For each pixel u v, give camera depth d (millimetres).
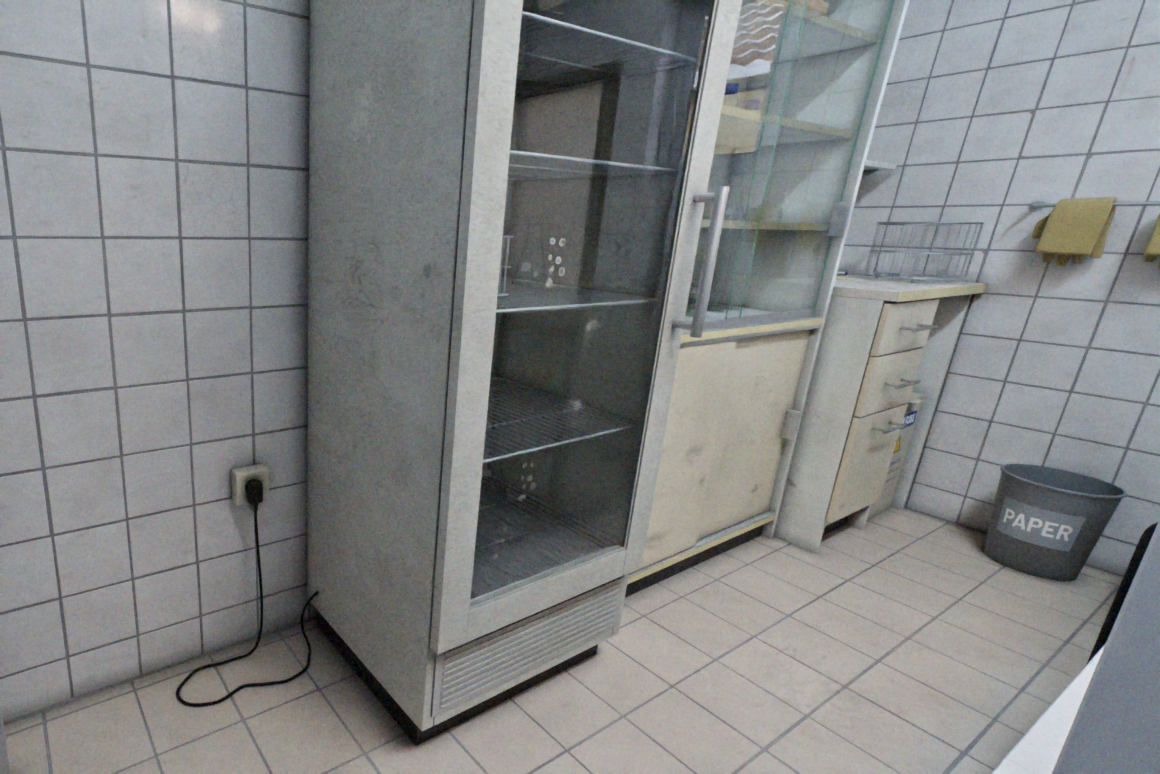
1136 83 1921
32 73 1056
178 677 1462
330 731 1323
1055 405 2129
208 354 1349
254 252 1345
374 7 1068
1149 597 191
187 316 1304
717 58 1139
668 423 1673
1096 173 2001
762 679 1518
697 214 1228
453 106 928
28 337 1155
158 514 1381
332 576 1495
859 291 1923
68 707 1364
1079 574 2062
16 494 1212
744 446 1976
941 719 1423
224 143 1253
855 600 1859
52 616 1312
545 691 1455
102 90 1116
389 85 1058
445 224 977
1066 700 411
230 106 1241
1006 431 2231
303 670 1490
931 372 2361
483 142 908
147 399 1303
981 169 2207
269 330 1411
